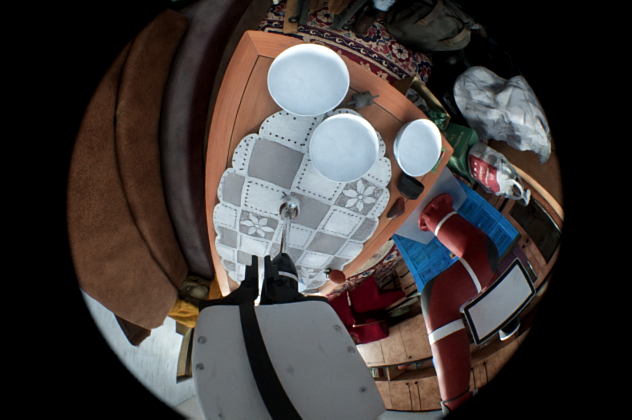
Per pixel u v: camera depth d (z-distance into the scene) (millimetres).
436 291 269
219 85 375
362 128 223
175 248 528
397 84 488
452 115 470
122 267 155
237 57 153
